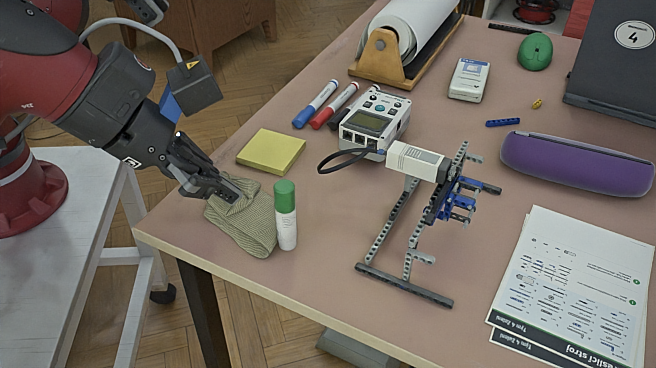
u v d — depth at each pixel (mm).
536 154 739
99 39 2567
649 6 693
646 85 796
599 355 557
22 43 486
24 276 876
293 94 918
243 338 1389
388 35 876
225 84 2278
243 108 2148
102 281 1521
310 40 2564
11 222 951
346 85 939
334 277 633
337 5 2847
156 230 687
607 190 722
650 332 580
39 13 507
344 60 1002
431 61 984
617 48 769
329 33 2616
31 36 491
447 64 992
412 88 932
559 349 562
